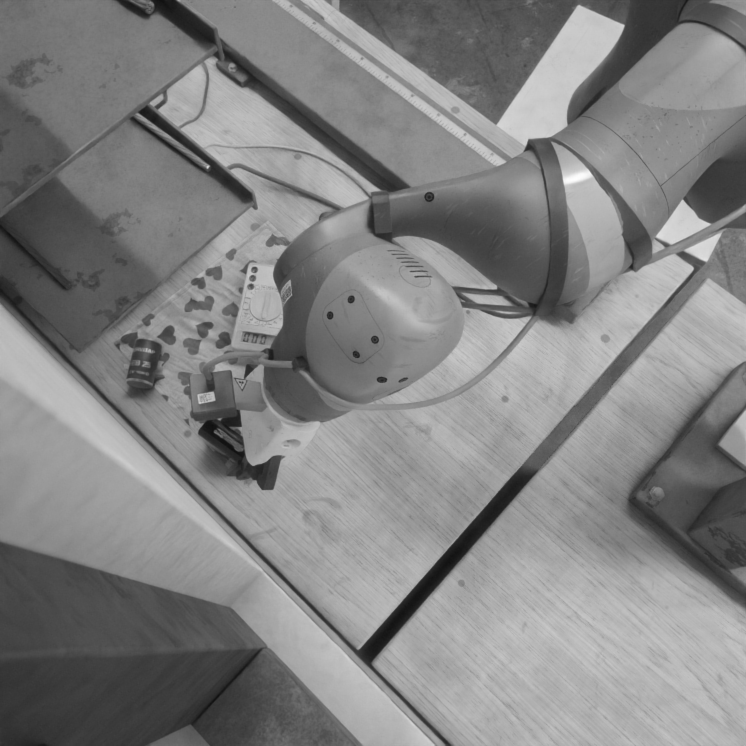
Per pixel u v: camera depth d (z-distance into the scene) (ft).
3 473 0.472
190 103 3.551
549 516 2.834
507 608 2.712
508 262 1.953
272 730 1.309
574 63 4.146
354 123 3.348
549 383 3.032
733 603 2.718
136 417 2.978
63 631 0.472
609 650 2.659
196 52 1.216
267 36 3.533
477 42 7.345
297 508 2.845
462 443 2.939
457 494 2.865
